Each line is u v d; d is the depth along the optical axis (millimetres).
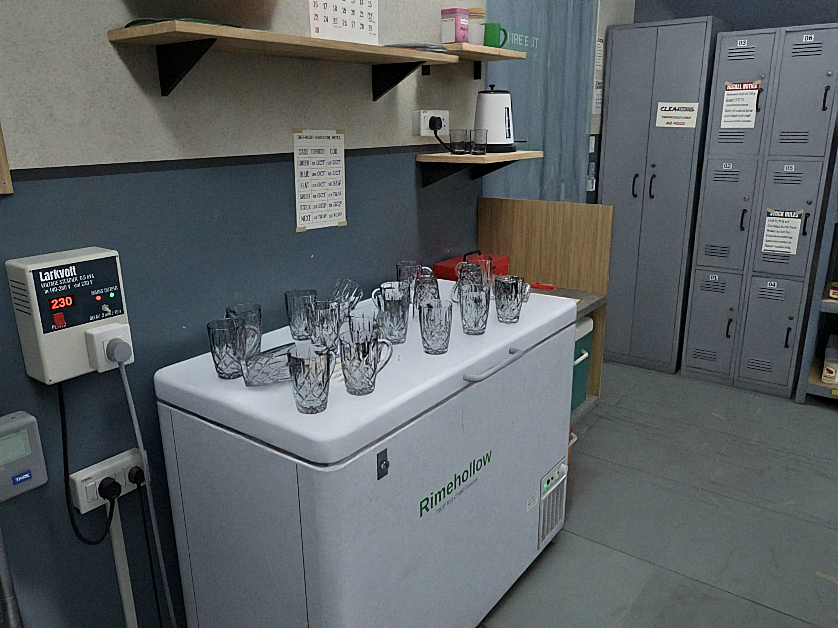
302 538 1279
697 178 3408
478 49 2187
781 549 2197
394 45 1997
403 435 1357
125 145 1466
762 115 3126
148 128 1503
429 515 1495
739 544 2225
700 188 3370
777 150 3123
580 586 2035
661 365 3715
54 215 1367
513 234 2652
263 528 1354
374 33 2056
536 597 1990
